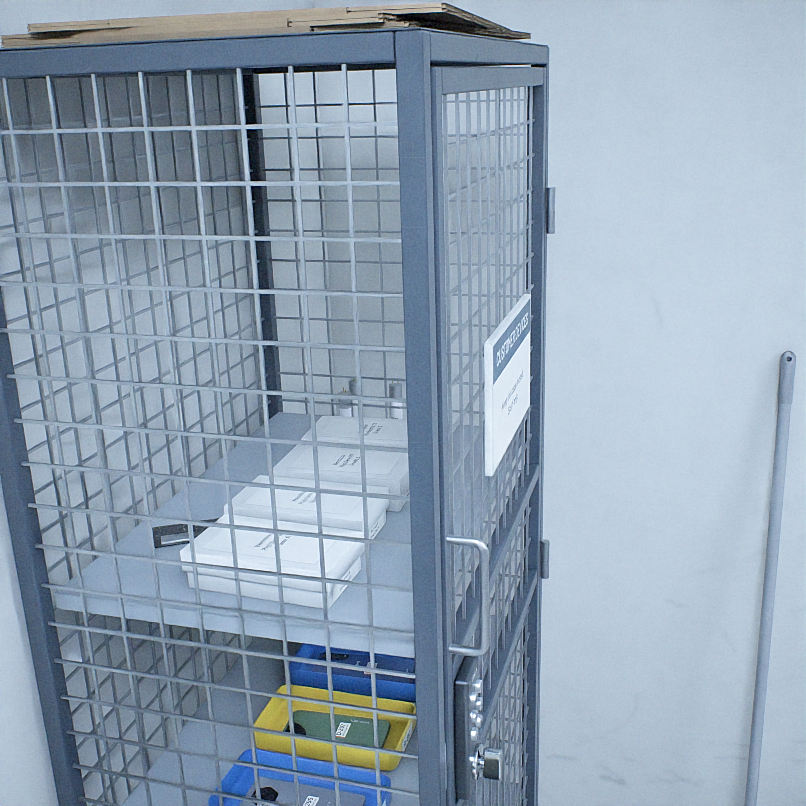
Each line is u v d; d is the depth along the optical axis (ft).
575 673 7.209
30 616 3.735
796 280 5.923
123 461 4.427
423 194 2.791
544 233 5.007
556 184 6.147
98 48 2.930
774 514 6.198
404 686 4.961
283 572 3.592
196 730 4.828
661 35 5.709
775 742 6.927
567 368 6.501
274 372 5.698
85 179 4.021
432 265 2.900
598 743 7.342
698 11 5.615
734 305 6.072
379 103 5.062
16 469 3.532
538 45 4.543
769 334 6.067
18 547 3.642
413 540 3.154
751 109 5.698
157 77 4.500
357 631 3.448
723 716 6.979
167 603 3.561
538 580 5.567
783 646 6.684
